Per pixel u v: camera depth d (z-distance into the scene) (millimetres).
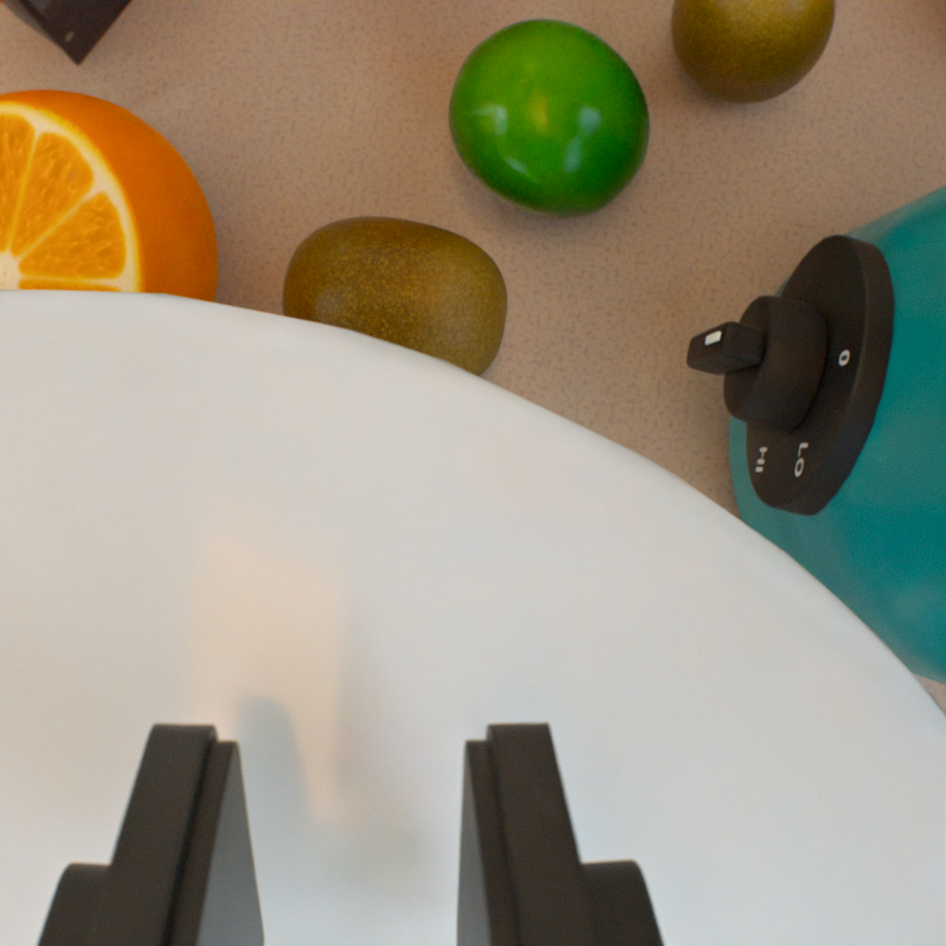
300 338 104
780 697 104
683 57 282
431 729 104
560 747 104
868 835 104
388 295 260
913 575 206
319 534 104
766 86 271
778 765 104
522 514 104
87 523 104
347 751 104
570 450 104
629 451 105
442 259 264
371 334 264
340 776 104
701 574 104
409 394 104
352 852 104
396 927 104
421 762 104
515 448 104
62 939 65
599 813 104
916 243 210
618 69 263
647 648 104
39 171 229
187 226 242
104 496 104
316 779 104
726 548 104
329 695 104
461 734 104
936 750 104
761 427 240
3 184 233
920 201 226
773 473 243
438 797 104
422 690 104
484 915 65
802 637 104
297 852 104
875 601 222
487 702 104
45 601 104
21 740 104
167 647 104
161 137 250
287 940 104
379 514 104
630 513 104
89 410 104
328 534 104
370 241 264
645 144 274
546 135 257
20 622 104
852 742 104
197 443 104
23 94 228
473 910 73
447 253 265
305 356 104
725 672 104
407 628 104
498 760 76
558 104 254
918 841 104
